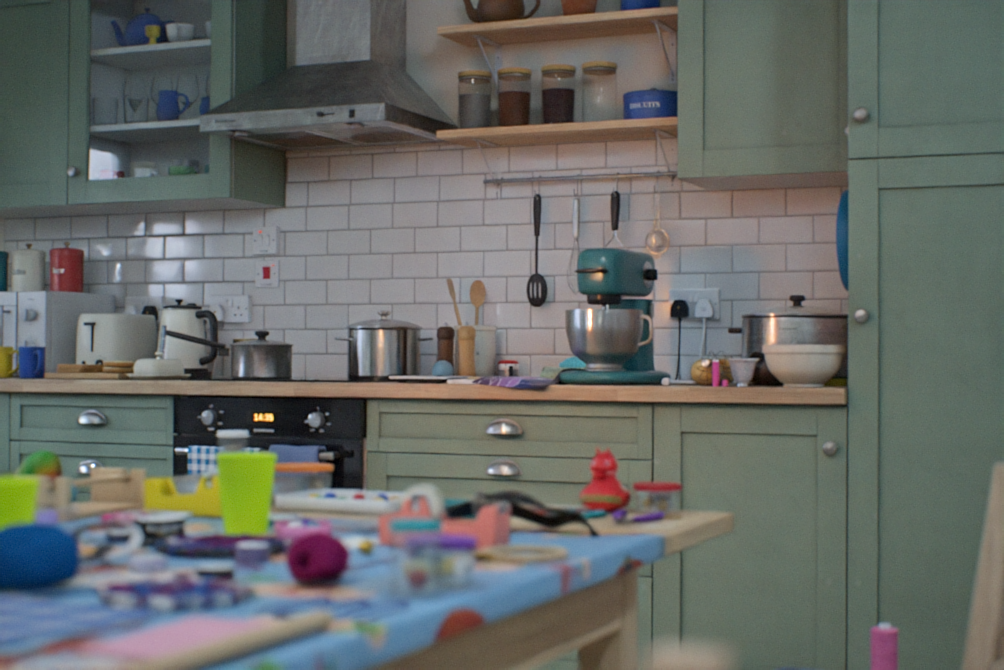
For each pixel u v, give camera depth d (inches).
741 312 176.40
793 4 162.25
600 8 183.67
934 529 146.04
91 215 211.56
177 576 65.10
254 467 80.26
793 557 151.17
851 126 149.24
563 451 160.24
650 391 155.06
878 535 148.05
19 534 60.41
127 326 194.80
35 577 60.17
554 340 185.21
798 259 173.95
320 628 51.65
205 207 200.45
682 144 166.39
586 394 157.67
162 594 56.98
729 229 177.05
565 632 73.96
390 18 189.42
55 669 45.56
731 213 177.05
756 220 175.85
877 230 148.16
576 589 69.79
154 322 200.50
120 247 209.56
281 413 171.97
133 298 207.40
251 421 173.42
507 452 162.65
